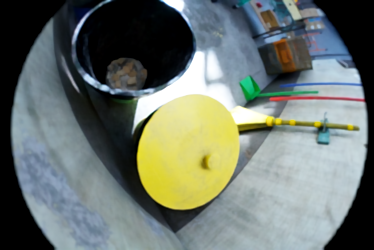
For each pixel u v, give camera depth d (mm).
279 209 259
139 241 125
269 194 324
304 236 138
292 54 990
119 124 609
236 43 1044
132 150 655
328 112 419
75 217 58
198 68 833
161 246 168
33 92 57
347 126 225
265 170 418
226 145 326
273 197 306
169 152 248
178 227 361
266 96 1072
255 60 1234
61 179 71
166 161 247
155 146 240
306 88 795
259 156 499
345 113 308
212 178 310
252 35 1223
